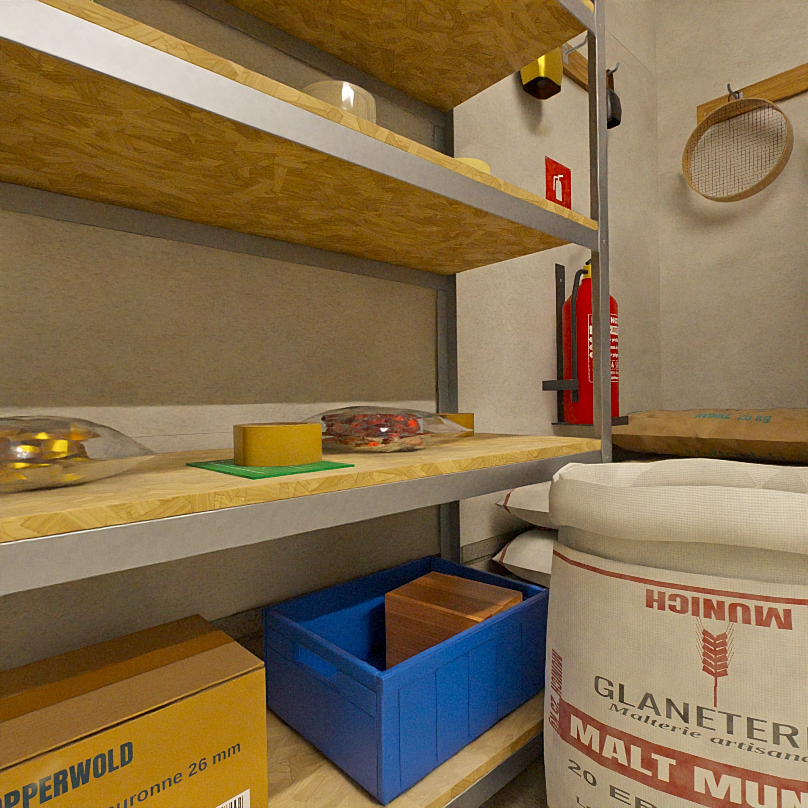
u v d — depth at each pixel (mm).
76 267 757
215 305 896
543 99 1515
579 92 1721
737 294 1930
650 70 2099
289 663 783
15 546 368
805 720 506
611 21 1878
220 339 901
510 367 1456
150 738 523
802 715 507
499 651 792
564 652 651
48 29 383
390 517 1157
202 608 877
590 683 618
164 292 840
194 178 689
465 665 735
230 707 582
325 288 1047
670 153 2101
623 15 1943
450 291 1257
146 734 520
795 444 1321
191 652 636
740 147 1914
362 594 973
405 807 638
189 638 676
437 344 1261
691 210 2045
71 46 393
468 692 738
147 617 819
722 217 1963
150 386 825
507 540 1443
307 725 749
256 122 494
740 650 530
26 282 717
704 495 544
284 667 794
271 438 603
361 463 649
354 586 960
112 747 499
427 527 1234
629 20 1976
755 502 520
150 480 533
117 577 791
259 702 607
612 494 602
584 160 1738
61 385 744
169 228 829
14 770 445
